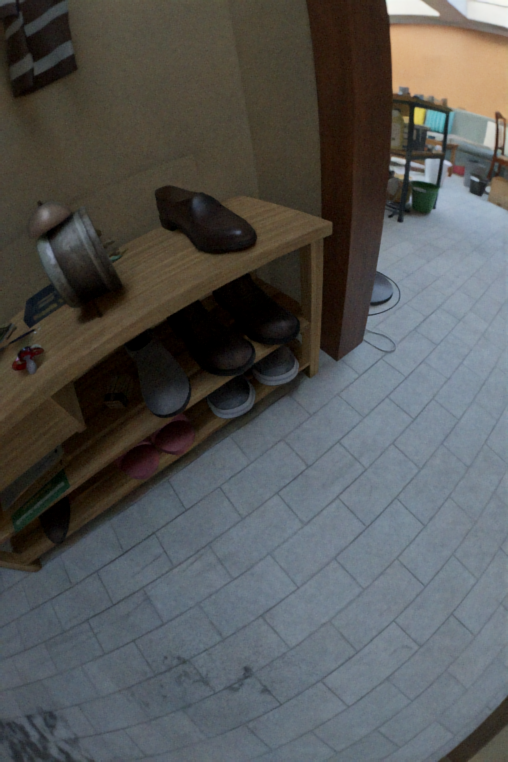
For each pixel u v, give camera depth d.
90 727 0.279
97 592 0.519
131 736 0.283
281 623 0.463
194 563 0.556
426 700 0.292
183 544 0.584
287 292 0.842
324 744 0.270
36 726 0.229
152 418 0.535
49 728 0.240
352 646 0.412
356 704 0.326
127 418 0.542
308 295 0.572
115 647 0.437
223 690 0.379
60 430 0.376
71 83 0.224
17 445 0.331
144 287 0.386
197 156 0.484
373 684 0.350
